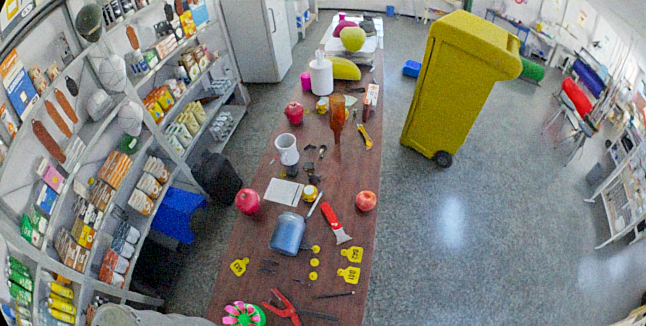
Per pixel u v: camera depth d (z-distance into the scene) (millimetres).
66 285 517
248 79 2955
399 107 2583
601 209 1378
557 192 1705
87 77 811
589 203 1499
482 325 1115
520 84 3082
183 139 1610
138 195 1185
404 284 1428
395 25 4422
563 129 2353
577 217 1447
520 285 1231
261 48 2517
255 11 2106
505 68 1039
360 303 643
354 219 833
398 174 2015
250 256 753
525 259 1361
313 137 1094
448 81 1446
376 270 1513
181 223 1503
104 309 551
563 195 1664
